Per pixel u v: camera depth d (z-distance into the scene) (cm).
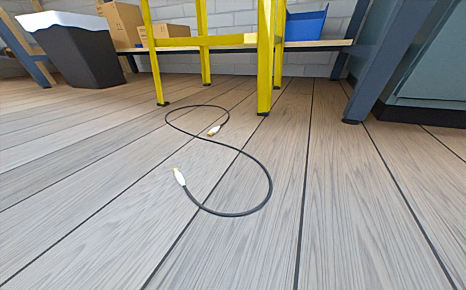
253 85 80.0
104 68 81.9
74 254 15.8
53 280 14.0
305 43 58.6
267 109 44.1
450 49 25.4
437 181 22.4
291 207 19.6
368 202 19.8
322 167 25.7
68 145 34.3
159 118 46.0
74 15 65.9
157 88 51.6
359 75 56.8
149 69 139.1
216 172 25.4
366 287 13.0
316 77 93.3
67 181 24.7
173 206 20.2
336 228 17.2
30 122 46.4
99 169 27.0
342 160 27.1
